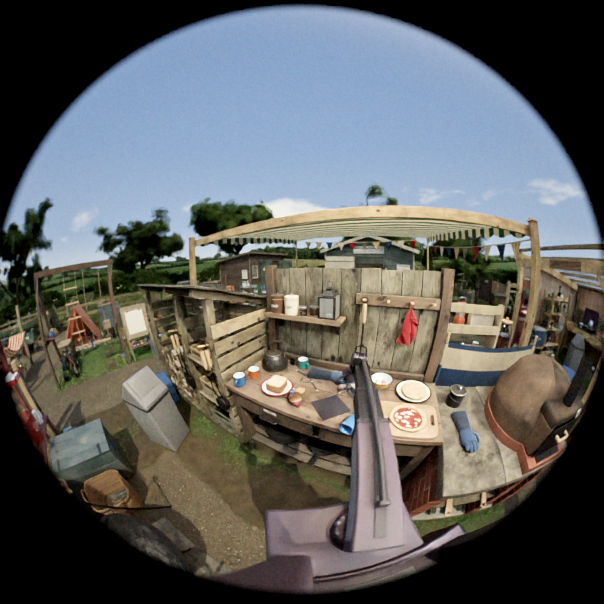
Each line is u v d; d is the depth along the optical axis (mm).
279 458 1117
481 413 530
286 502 662
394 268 5270
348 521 127
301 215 1446
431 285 858
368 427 353
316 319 1072
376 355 1089
